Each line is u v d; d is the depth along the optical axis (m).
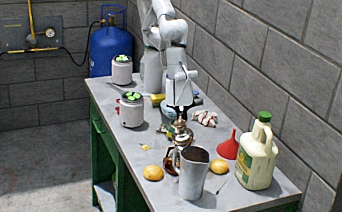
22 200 2.708
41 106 3.375
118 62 2.197
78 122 3.535
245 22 1.814
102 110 2.028
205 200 1.541
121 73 2.219
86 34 3.234
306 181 1.586
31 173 2.939
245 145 1.570
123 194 2.076
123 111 1.878
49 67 3.246
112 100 2.118
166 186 1.591
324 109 1.448
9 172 2.931
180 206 1.505
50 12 3.053
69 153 3.164
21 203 2.685
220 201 1.542
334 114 1.407
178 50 1.551
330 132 1.435
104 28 3.054
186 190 1.514
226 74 2.019
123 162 1.981
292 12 1.533
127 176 2.051
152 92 2.187
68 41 3.205
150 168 1.618
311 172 1.554
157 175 1.604
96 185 2.613
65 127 3.457
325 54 1.411
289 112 1.622
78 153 3.172
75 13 3.126
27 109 3.342
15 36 3.023
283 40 1.598
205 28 2.152
